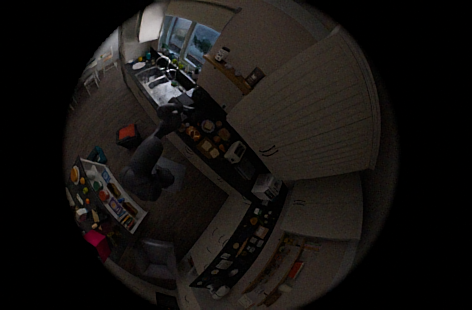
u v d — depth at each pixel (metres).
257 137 0.740
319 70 0.197
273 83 0.388
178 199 1.547
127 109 1.171
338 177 0.709
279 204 1.545
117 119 1.014
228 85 0.880
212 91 1.038
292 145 0.595
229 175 1.245
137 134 1.096
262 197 1.301
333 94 0.225
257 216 1.330
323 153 0.463
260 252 0.982
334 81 0.179
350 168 0.339
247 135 0.783
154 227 1.102
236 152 1.175
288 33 0.229
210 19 0.273
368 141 0.158
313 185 0.988
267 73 0.599
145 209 1.126
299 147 0.569
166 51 0.725
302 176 0.726
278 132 0.596
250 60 0.571
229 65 0.584
